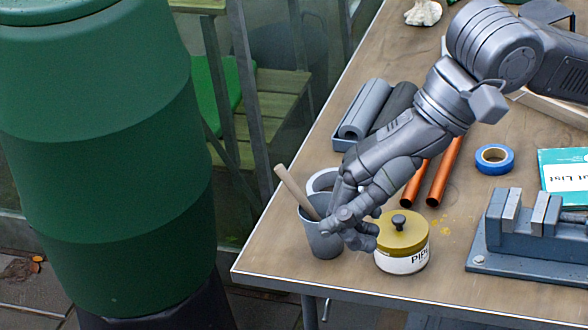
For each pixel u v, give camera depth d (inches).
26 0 76.37
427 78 40.08
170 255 89.49
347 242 41.15
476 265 64.36
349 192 40.40
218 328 99.40
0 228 120.20
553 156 71.65
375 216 42.95
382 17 89.57
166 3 83.23
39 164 82.54
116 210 84.56
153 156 83.60
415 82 81.39
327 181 72.51
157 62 81.31
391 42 86.30
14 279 117.44
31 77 78.12
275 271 66.78
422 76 81.92
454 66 40.08
